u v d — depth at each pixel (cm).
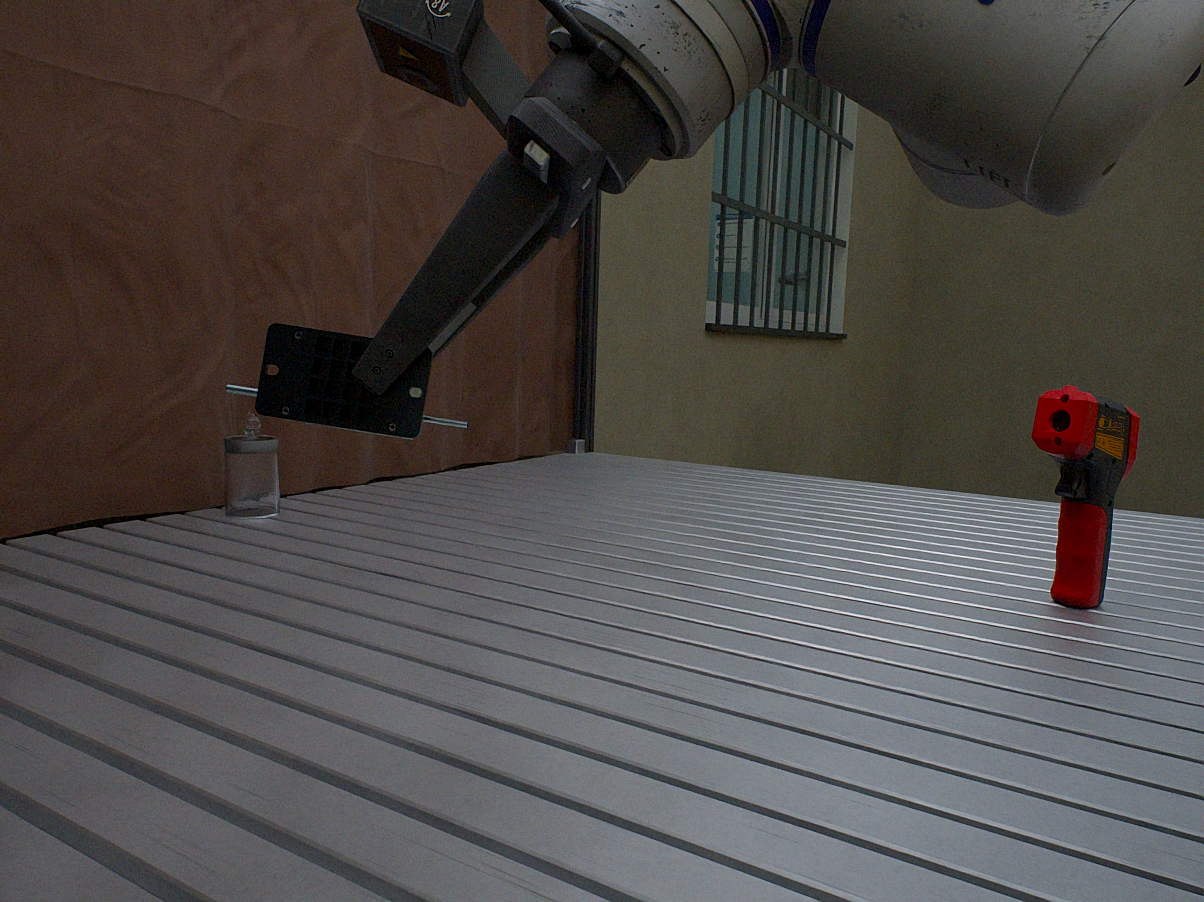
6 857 36.5
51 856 36.7
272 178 113.3
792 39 40.5
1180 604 79.6
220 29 105.6
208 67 104.0
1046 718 53.6
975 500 132.0
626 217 196.6
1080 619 74.0
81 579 76.3
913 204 408.2
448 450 147.7
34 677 55.0
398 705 52.3
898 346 410.5
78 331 96.0
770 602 75.7
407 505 113.8
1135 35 33.3
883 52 37.9
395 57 41.5
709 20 38.3
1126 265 376.6
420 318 38.6
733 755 48.3
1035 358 397.7
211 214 105.7
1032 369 398.7
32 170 90.0
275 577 78.6
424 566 83.9
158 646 60.8
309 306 119.4
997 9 34.9
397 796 42.1
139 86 98.3
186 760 44.9
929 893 35.9
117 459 100.9
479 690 54.8
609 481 138.7
